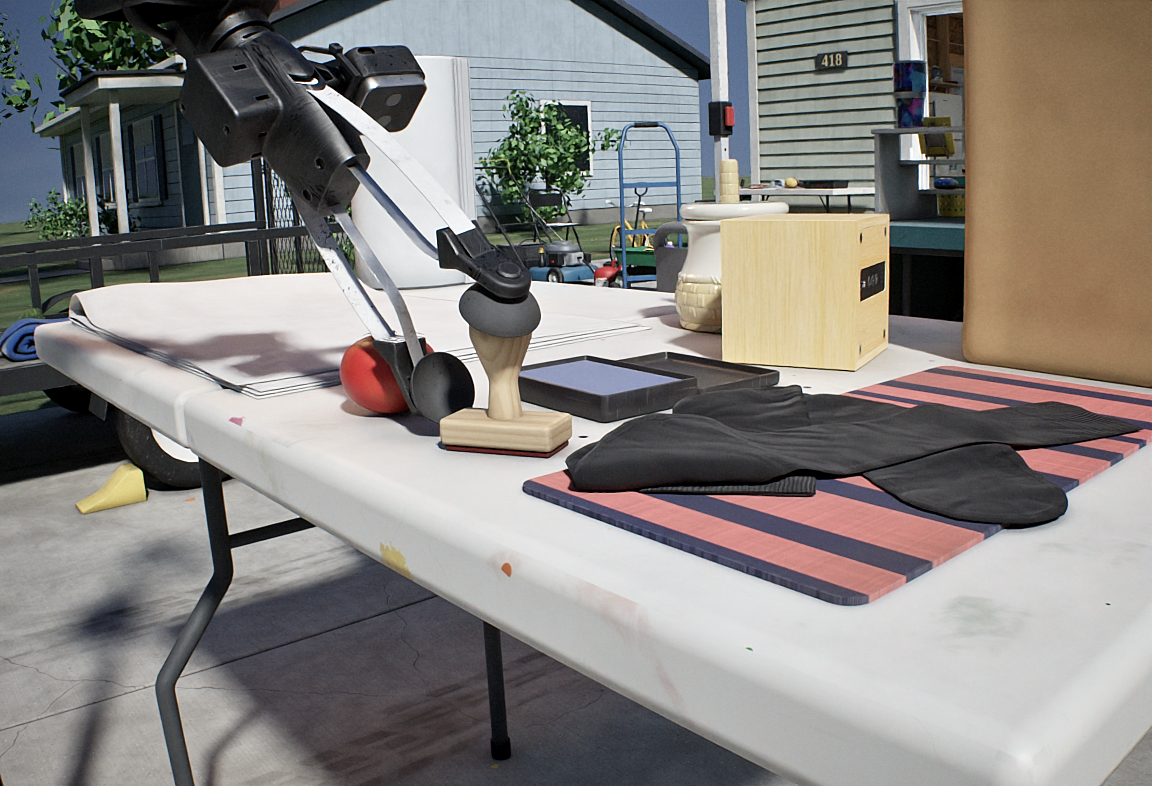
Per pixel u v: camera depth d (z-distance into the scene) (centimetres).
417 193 125.6
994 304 64.5
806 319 66.4
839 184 737.0
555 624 35.6
